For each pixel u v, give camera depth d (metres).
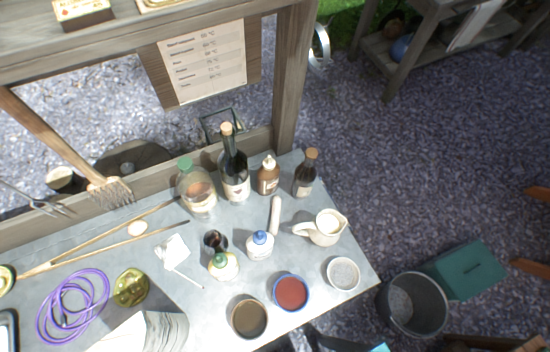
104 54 0.334
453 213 1.761
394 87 1.984
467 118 2.106
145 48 0.460
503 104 2.160
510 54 2.420
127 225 0.814
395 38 2.117
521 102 2.166
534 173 1.906
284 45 0.568
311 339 1.452
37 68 0.315
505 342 1.082
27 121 0.441
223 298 0.734
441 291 1.310
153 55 0.476
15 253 0.778
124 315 0.713
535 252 1.667
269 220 0.829
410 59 1.770
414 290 1.471
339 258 0.757
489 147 1.981
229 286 0.747
